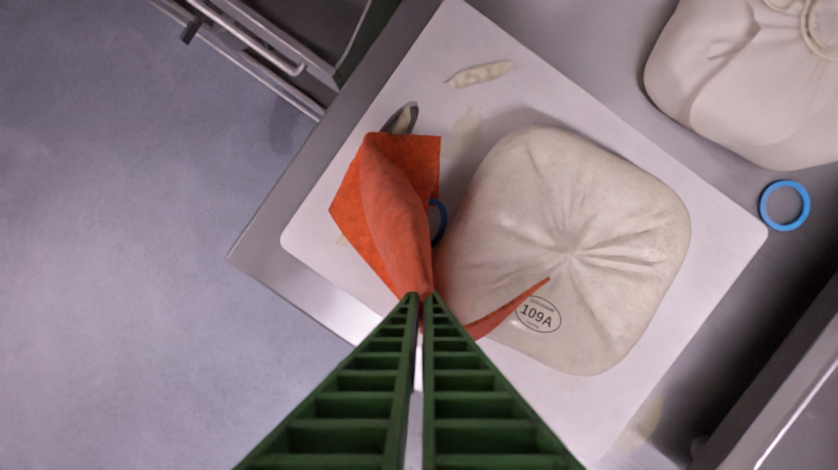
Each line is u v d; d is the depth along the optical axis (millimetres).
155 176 1298
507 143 346
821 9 341
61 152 1291
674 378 448
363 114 429
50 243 1306
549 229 346
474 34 406
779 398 376
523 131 347
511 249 341
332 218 406
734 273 422
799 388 366
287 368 1337
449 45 406
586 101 411
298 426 82
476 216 341
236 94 1287
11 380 1329
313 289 439
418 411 1336
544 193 343
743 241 420
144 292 1318
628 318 344
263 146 1296
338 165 412
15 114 1283
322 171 432
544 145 337
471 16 405
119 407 1338
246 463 71
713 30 351
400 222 248
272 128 1294
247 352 1332
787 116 346
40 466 1346
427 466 70
